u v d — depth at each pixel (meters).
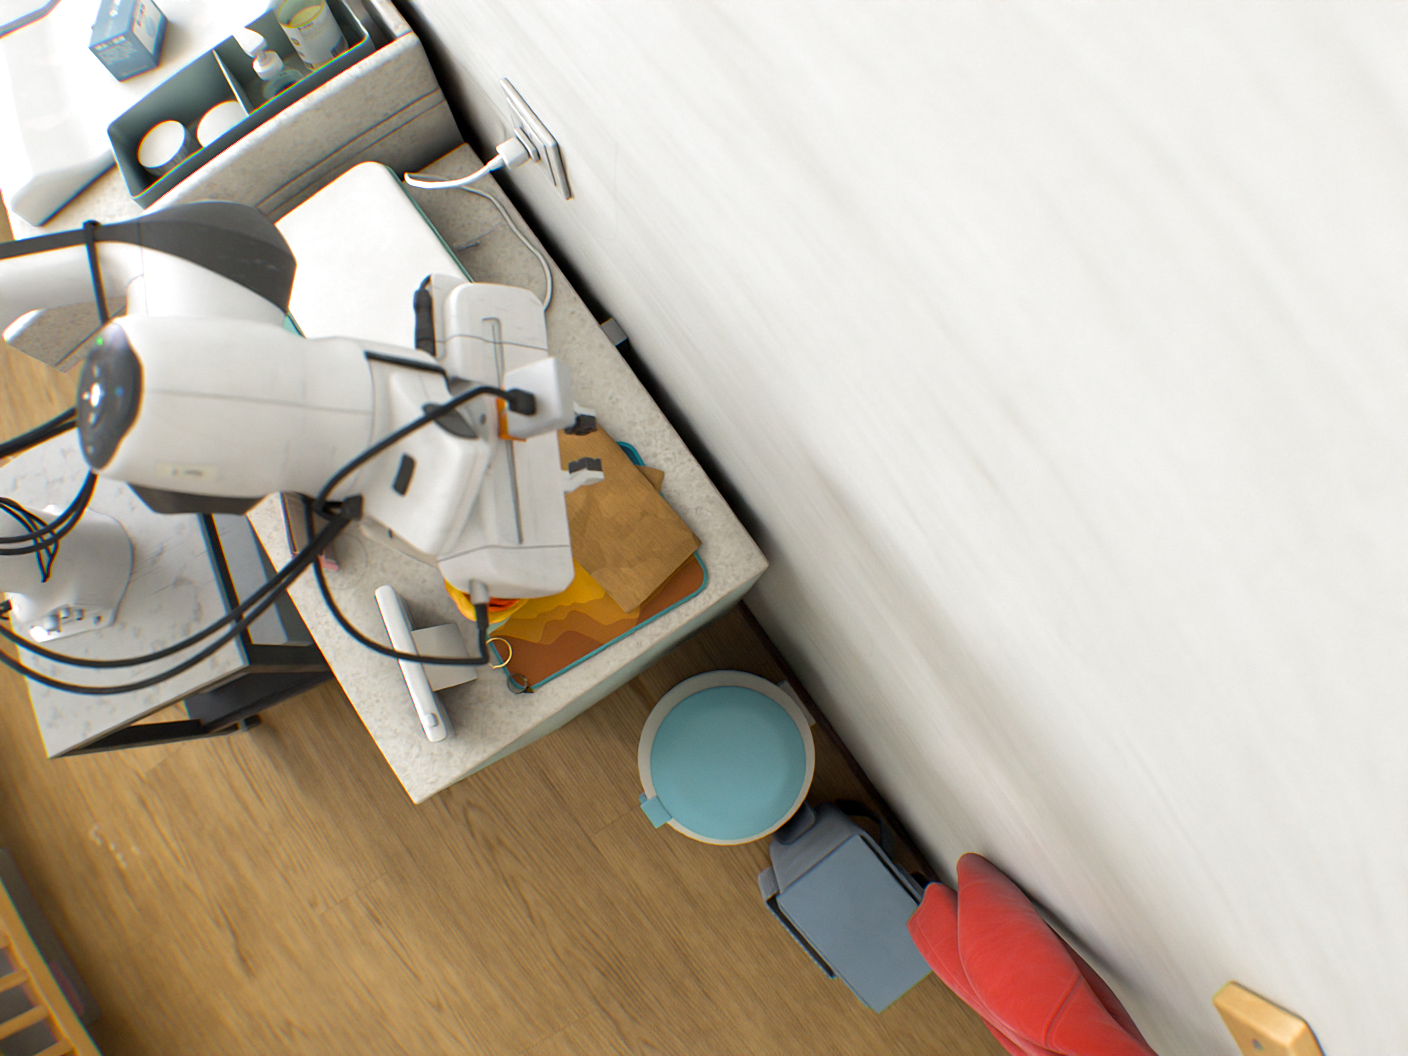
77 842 1.484
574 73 0.446
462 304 0.476
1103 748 0.361
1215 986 0.388
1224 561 0.202
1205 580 0.216
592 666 0.788
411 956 1.474
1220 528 0.196
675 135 0.375
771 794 1.080
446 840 1.515
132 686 0.380
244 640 0.990
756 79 0.271
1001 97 0.174
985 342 0.253
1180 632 0.244
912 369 0.314
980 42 0.167
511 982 1.472
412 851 1.510
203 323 0.333
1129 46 0.132
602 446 0.797
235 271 0.396
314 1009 1.448
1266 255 0.134
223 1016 1.435
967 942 0.640
